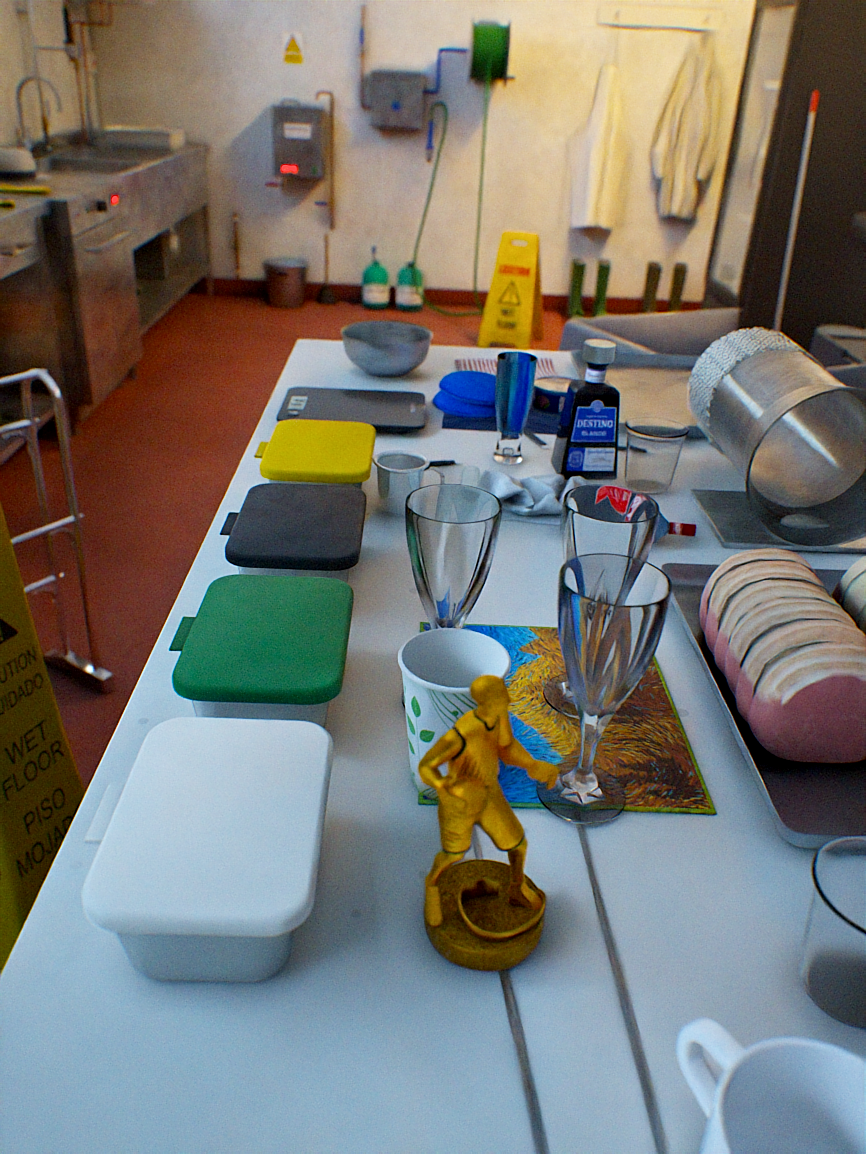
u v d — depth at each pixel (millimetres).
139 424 3957
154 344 5052
